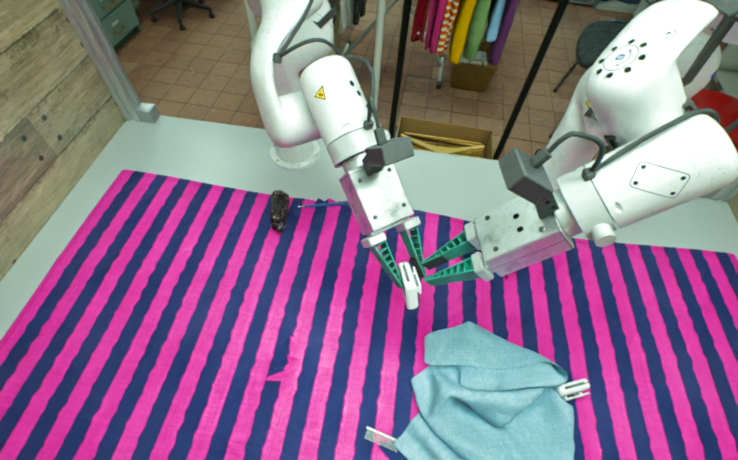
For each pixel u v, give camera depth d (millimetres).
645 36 360
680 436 634
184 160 944
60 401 626
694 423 646
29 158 766
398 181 526
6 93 703
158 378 653
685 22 343
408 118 1982
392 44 2882
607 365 696
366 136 496
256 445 601
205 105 2391
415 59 2776
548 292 776
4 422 606
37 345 676
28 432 599
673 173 341
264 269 780
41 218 812
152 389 642
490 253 437
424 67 2723
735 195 918
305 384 655
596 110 398
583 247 842
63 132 835
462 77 2506
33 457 581
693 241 865
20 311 711
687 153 334
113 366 661
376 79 1663
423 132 2035
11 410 615
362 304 742
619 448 620
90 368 657
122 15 2615
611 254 835
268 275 772
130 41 2761
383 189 516
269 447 600
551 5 3338
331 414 631
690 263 830
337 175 936
